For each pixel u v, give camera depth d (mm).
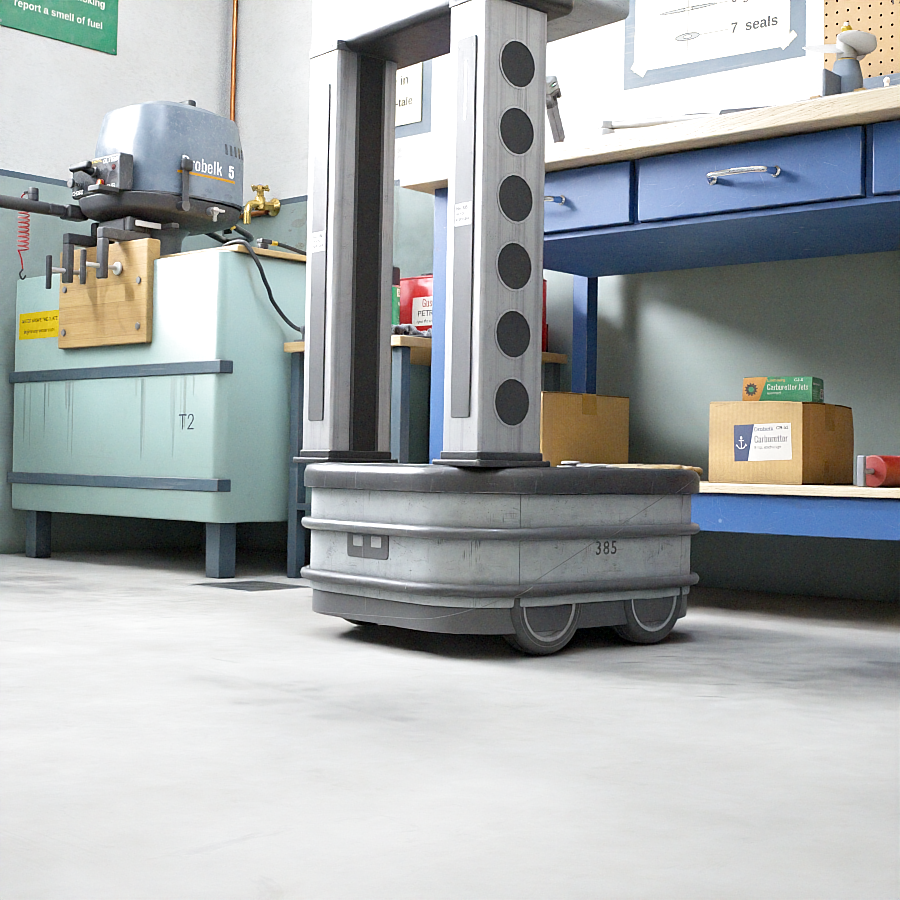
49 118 3926
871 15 2925
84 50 4008
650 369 3316
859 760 1300
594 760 1286
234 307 3164
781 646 2142
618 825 1052
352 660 1912
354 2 2166
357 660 1912
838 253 2861
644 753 1321
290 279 3290
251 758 1267
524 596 1935
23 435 3685
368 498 2056
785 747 1358
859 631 2357
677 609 2166
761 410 2639
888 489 2282
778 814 1092
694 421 3232
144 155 3384
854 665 1941
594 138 2619
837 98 2287
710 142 2491
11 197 3341
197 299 3195
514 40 1945
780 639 2230
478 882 901
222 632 2192
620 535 2056
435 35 2110
